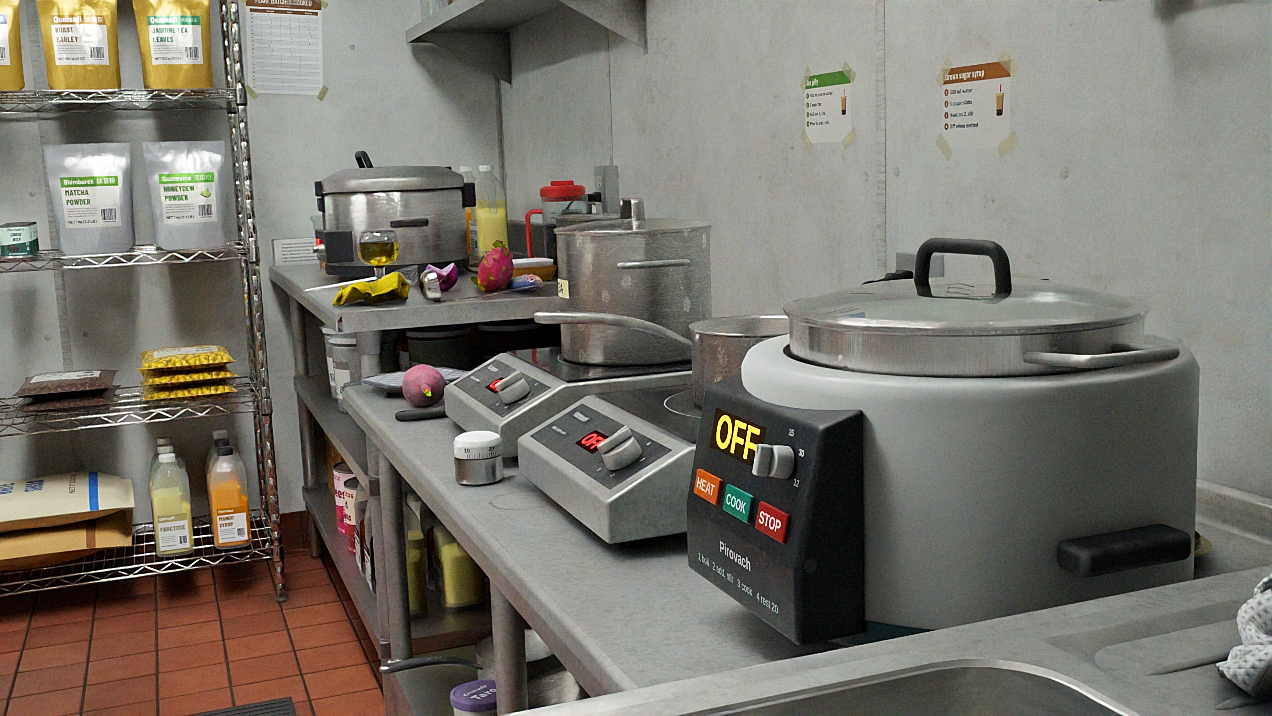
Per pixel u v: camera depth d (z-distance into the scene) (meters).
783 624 0.946
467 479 1.596
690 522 1.102
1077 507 0.904
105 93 3.221
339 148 3.791
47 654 3.119
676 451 1.310
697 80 2.538
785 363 1.021
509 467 1.690
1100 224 1.493
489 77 3.930
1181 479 0.957
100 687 2.905
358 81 3.787
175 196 3.261
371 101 3.808
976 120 1.694
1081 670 0.632
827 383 0.948
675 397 1.560
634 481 1.290
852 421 0.920
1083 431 0.897
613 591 1.185
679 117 2.640
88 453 3.642
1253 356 1.300
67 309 3.574
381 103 3.820
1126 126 1.440
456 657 2.204
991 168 1.677
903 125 1.863
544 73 3.495
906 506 0.920
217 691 2.858
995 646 0.667
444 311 2.450
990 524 0.904
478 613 2.673
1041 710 0.637
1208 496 1.321
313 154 3.766
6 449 3.562
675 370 1.770
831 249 2.093
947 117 1.754
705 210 2.557
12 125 3.465
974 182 1.714
